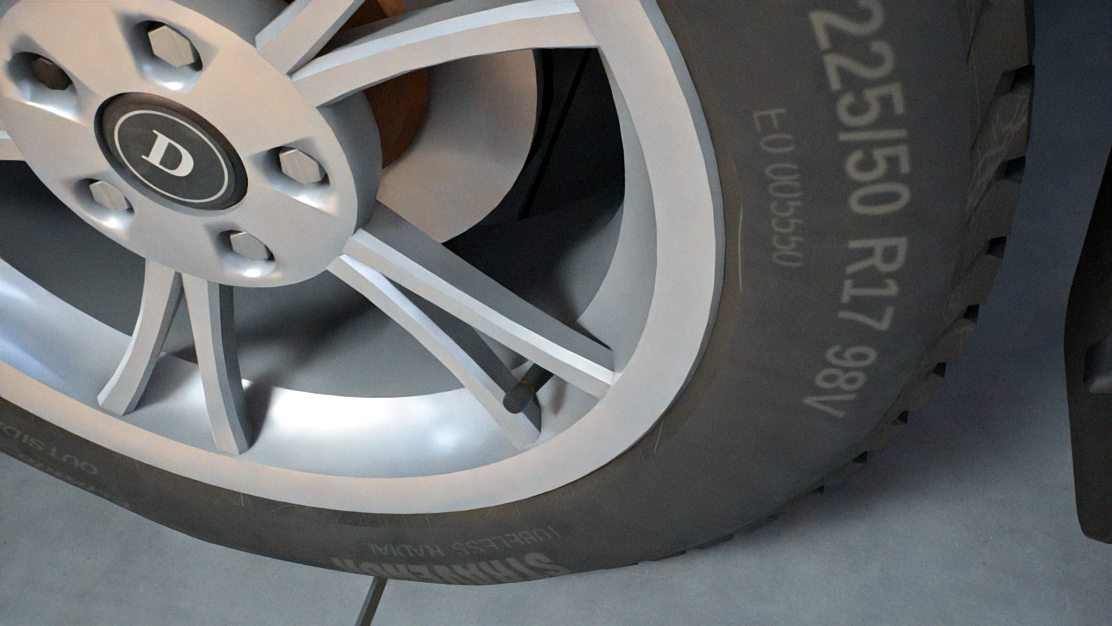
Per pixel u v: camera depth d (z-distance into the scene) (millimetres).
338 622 634
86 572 680
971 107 309
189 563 675
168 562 678
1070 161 824
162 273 506
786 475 453
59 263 589
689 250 371
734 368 408
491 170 512
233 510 607
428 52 360
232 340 555
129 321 598
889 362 386
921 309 366
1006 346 712
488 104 481
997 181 336
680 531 508
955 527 627
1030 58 308
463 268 470
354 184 428
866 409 411
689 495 479
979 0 288
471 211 537
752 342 393
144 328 538
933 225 336
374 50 370
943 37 291
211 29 384
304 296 642
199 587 663
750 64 303
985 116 314
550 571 573
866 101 303
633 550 533
